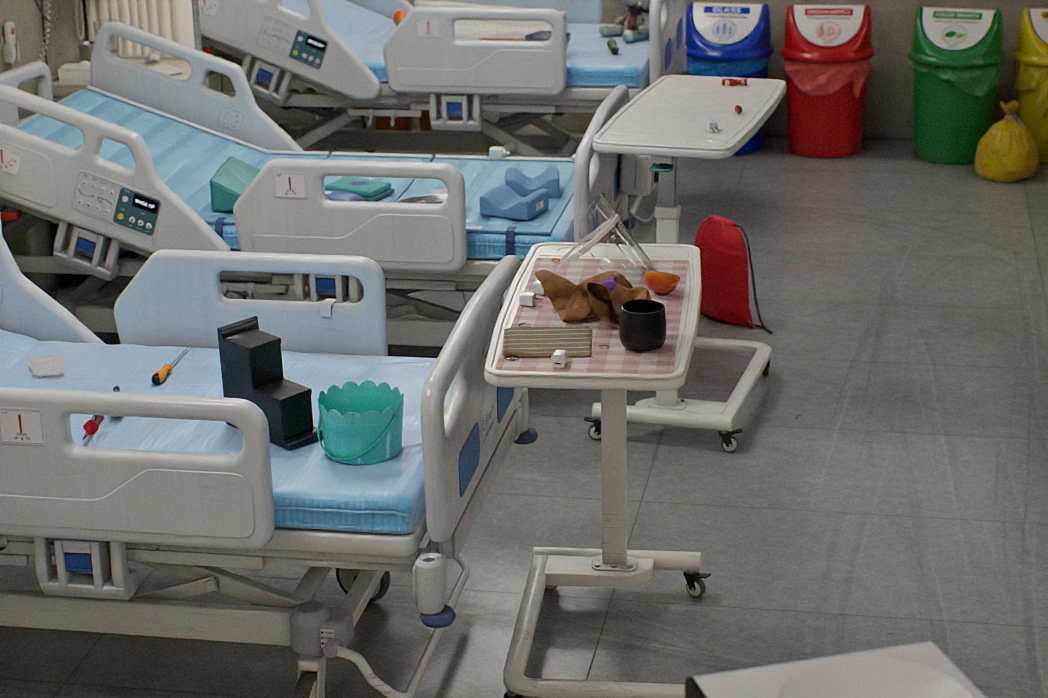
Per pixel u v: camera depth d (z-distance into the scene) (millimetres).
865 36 8955
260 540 4157
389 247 5990
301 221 6016
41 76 6984
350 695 4649
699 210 8359
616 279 4367
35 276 7384
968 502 5581
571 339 4213
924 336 6859
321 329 5040
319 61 7779
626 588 5131
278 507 4208
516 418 4884
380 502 4174
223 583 4529
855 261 7662
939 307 7140
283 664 4794
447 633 4923
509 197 6175
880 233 7999
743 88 6306
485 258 6037
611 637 4887
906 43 9253
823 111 9015
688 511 5563
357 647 4866
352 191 6317
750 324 6963
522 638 4673
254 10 7762
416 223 5950
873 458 5883
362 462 4322
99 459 4162
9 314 5184
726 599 5063
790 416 6203
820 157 9100
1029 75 8837
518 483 5766
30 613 4582
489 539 5420
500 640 4884
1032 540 5346
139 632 4547
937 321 7000
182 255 5046
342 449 4318
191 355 4998
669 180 5778
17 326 5191
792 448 5966
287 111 9900
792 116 9128
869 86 9348
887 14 9225
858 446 5970
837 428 6104
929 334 6877
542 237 5988
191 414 4089
